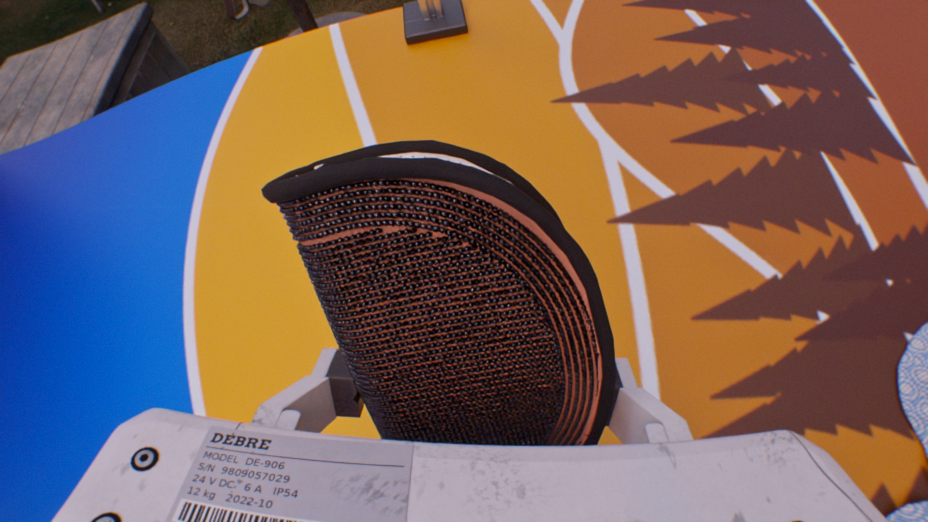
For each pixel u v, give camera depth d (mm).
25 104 915
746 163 325
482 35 423
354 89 419
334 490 98
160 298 362
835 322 263
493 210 114
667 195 325
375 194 115
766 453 101
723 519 86
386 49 436
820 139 322
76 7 2379
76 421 327
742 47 374
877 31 360
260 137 416
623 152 345
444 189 113
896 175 296
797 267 285
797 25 378
